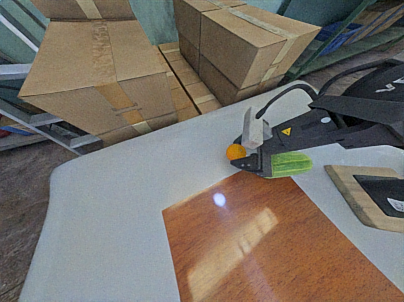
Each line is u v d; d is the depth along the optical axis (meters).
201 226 0.230
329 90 1.376
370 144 0.113
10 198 0.764
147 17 0.815
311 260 0.211
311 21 1.509
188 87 0.645
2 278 0.603
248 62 0.348
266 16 0.428
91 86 0.210
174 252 0.210
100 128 0.296
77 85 0.209
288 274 0.202
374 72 0.113
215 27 0.418
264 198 0.258
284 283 0.197
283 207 0.250
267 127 0.183
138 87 0.245
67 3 0.344
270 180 0.279
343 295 0.196
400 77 0.098
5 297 0.576
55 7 0.344
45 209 0.730
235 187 0.269
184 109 0.554
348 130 0.111
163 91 0.280
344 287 0.200
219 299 0.186
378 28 1.557
